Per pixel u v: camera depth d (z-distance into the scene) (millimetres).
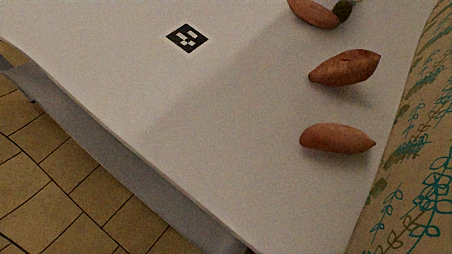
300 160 477
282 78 575
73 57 485
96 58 495
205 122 475
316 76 565
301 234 409
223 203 407
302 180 458
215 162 439
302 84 579
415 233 292
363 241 380
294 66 603
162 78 504
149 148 427
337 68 544
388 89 639
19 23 499
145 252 989
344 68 538
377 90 626
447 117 389
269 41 629
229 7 663
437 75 518
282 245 394
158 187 898
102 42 518
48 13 529
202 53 561
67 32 513
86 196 1042
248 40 614
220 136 467
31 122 1140
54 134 1138
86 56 493
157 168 415
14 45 472
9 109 1148
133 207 1063
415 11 912
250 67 571
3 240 913
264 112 516
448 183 300
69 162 1093
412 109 527
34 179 1023
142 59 517
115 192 1077
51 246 922
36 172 1039
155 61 522
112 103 454
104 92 461
